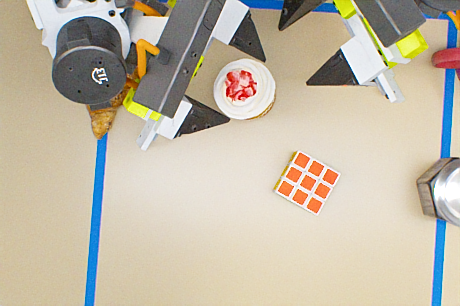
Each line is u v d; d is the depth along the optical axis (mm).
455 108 928
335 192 924
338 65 717
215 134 926
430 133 927
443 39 931
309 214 923
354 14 697
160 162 925
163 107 600
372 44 687
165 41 607
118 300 919
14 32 931
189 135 926
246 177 925
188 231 922
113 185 924
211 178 924
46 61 930
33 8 626
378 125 927
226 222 922
